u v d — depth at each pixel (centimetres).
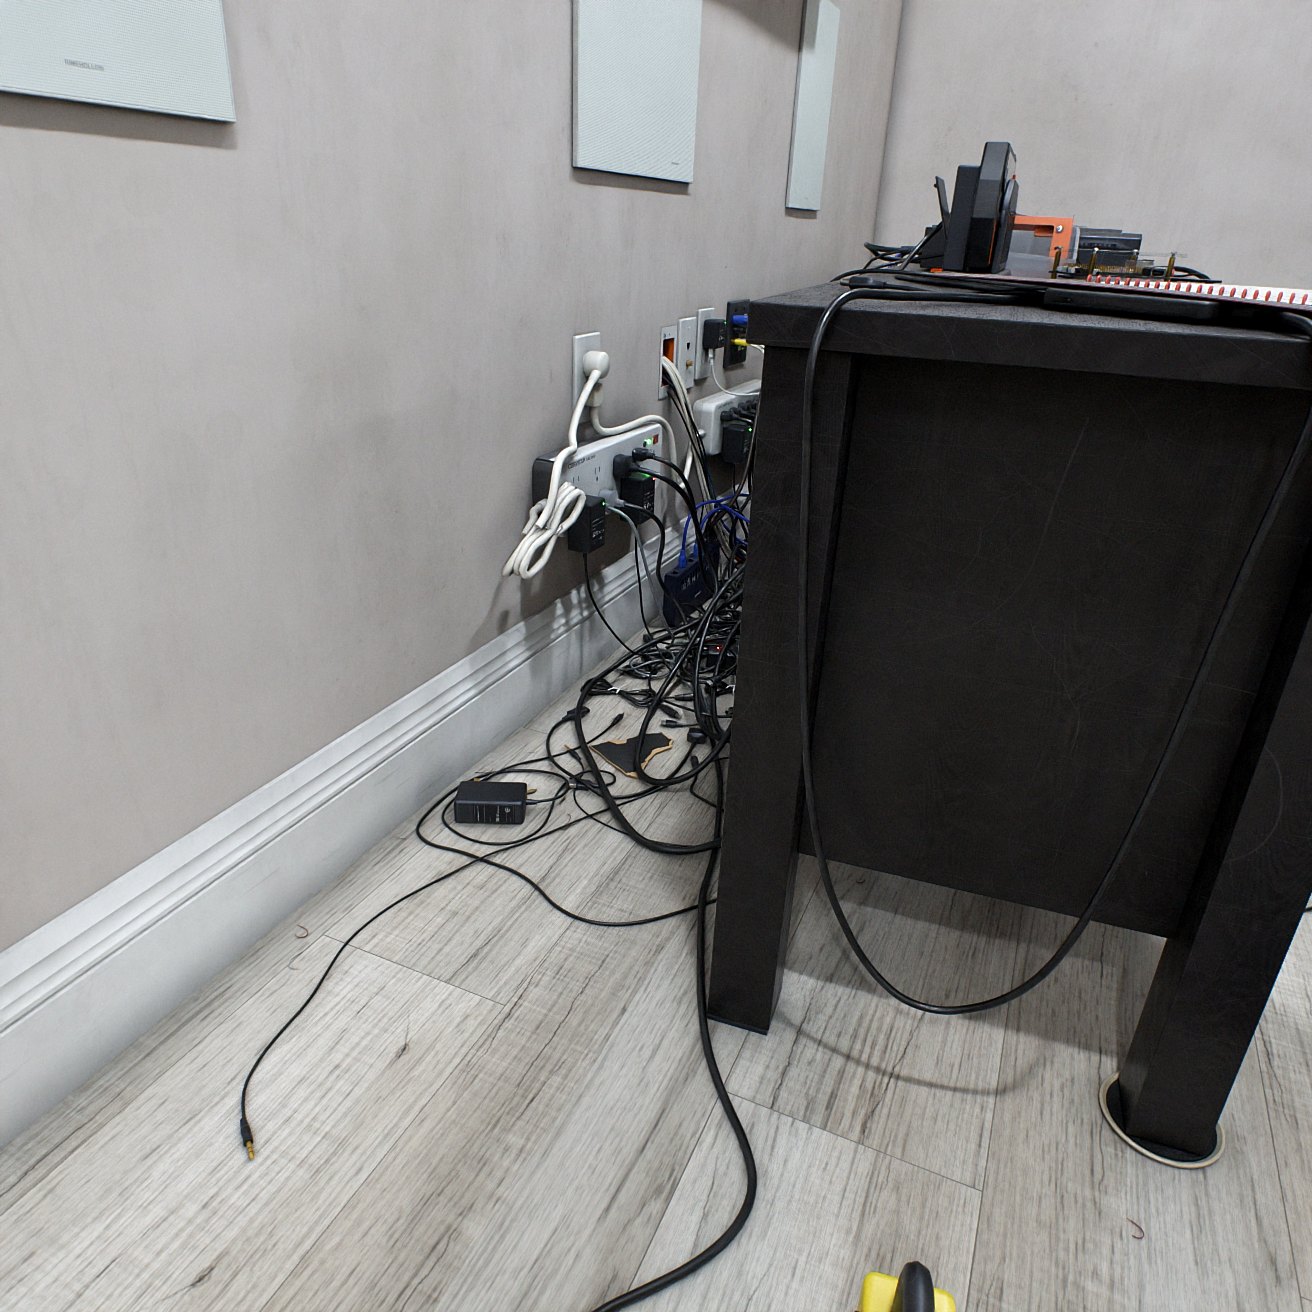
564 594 135.1
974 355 54.5
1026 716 66.8
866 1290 46.8
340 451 87.6
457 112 92.8
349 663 95.0
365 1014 81.3
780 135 177.6
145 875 76.4
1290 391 54.4
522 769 117.6
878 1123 73.6
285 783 89.3
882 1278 47.2
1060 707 65.8
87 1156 68.2
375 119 83.1
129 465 68.2
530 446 118.2
